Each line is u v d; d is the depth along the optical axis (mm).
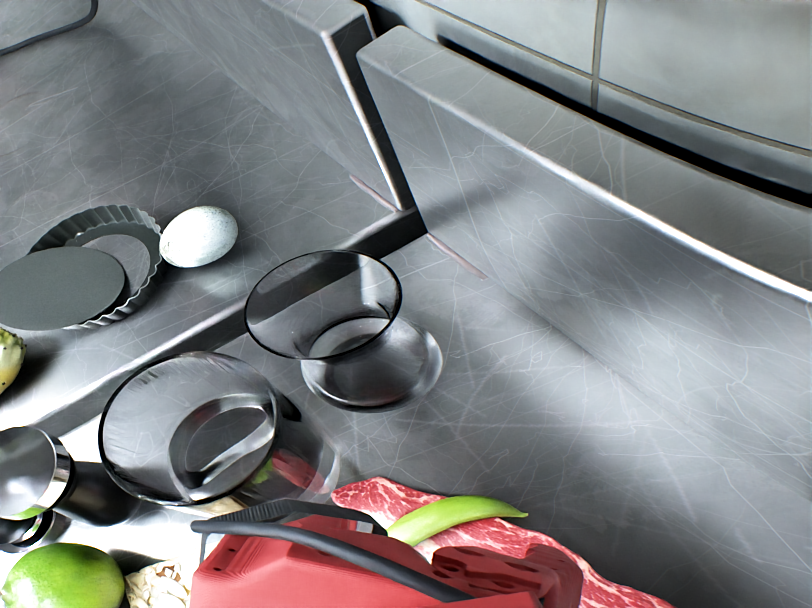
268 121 479
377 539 154
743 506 263
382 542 152
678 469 276
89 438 424
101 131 569
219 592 145
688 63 179
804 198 186
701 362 225
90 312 454
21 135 625
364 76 273
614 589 260
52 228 513
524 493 297
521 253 281
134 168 527
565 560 187
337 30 277
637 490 279
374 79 266
